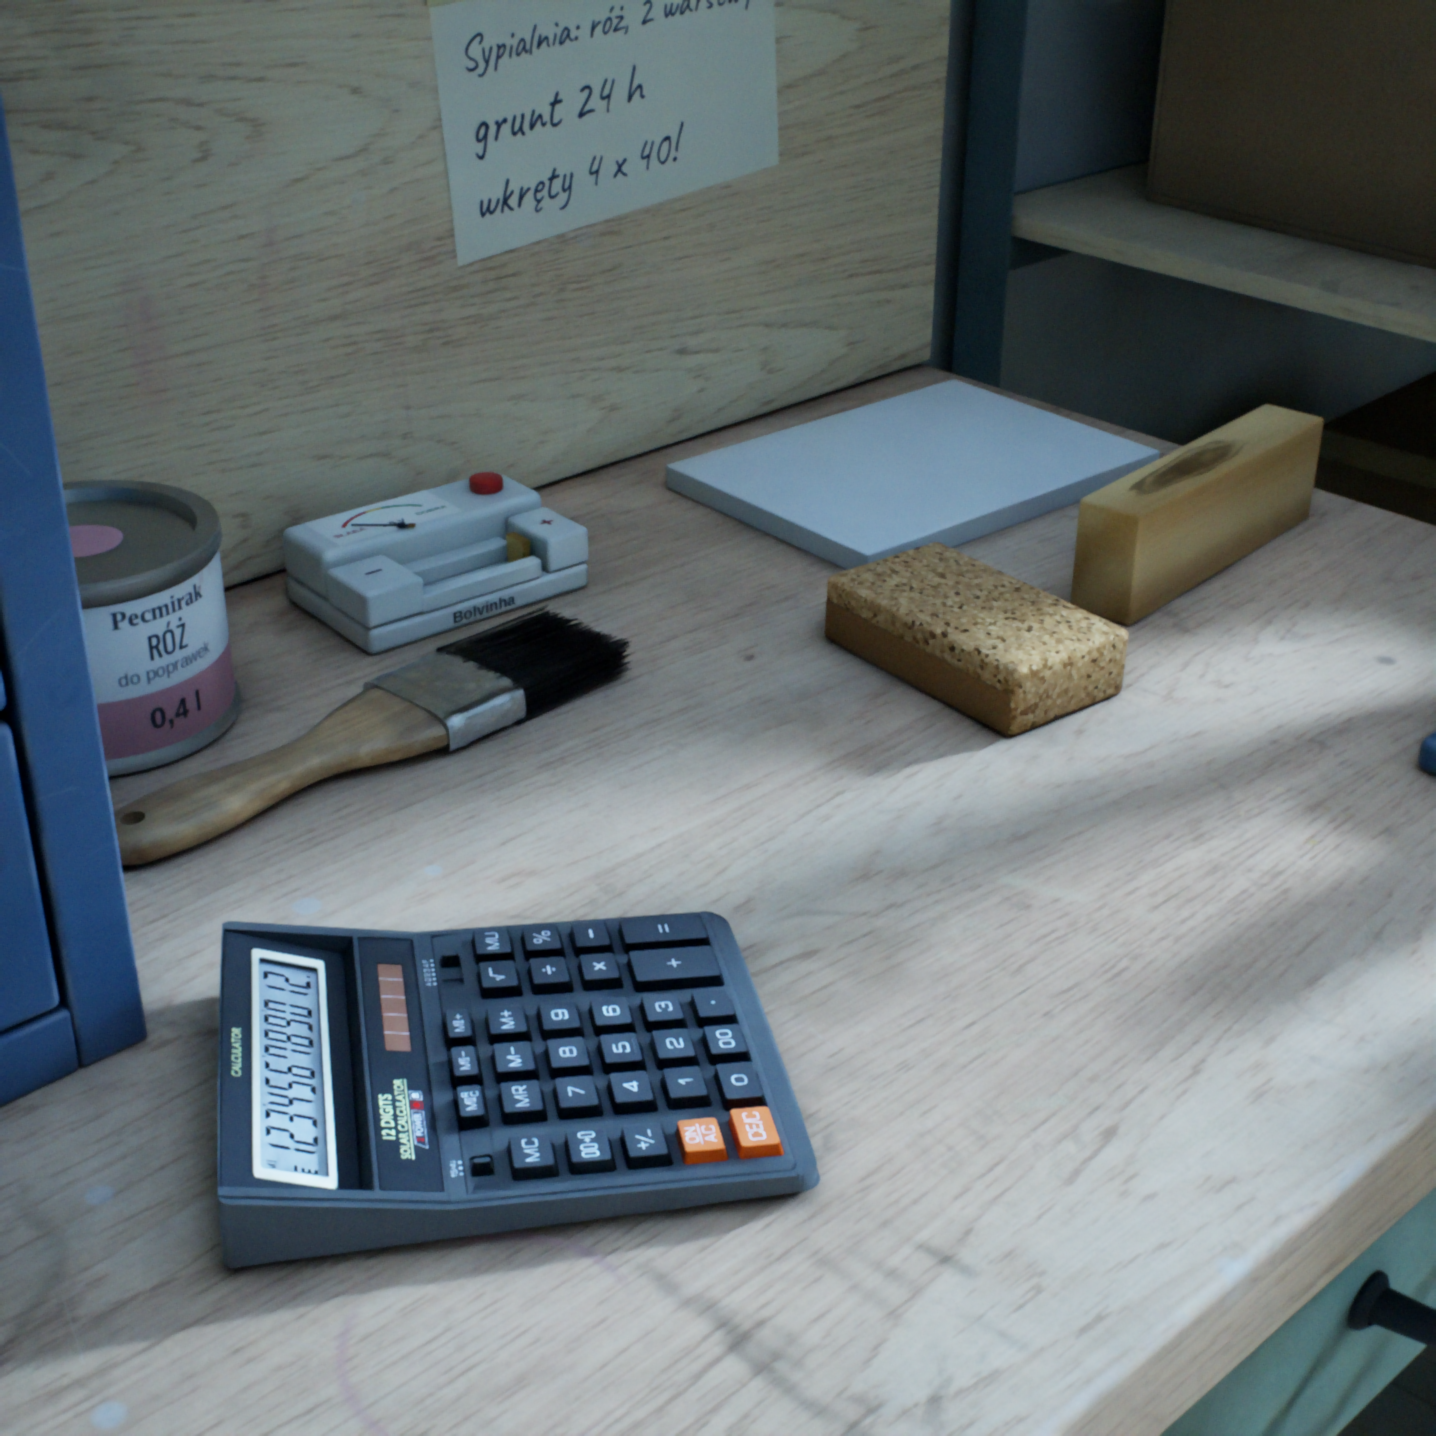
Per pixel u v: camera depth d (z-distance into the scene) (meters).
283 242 0.836
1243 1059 0.597
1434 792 0.735
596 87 0.919
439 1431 0.472
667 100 0.951
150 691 0.729
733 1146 0.545
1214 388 1.446
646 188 0.961
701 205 0.990
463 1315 0.505
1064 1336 0.500
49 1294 0.510
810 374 1.087
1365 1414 1.329
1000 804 0.725
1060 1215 0.538
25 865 0.551
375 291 0.876
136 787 0.731
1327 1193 0.547
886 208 1.083
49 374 0.785
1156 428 1.411
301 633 0.843
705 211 0.993
